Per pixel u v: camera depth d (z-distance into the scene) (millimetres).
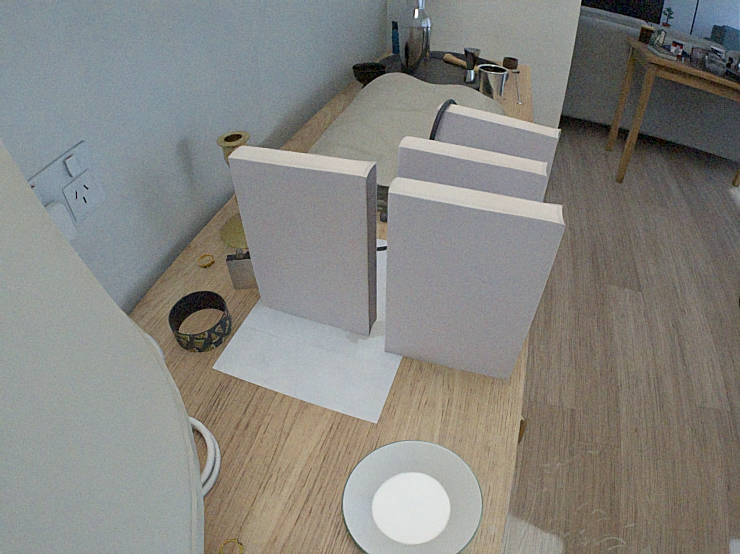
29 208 93
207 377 422
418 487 334
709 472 1032
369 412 395
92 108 381
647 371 1330
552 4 1082
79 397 85
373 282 432
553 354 1406
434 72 1097
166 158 519
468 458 359
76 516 71
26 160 320
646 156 2517
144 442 108
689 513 952
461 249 329
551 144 396
